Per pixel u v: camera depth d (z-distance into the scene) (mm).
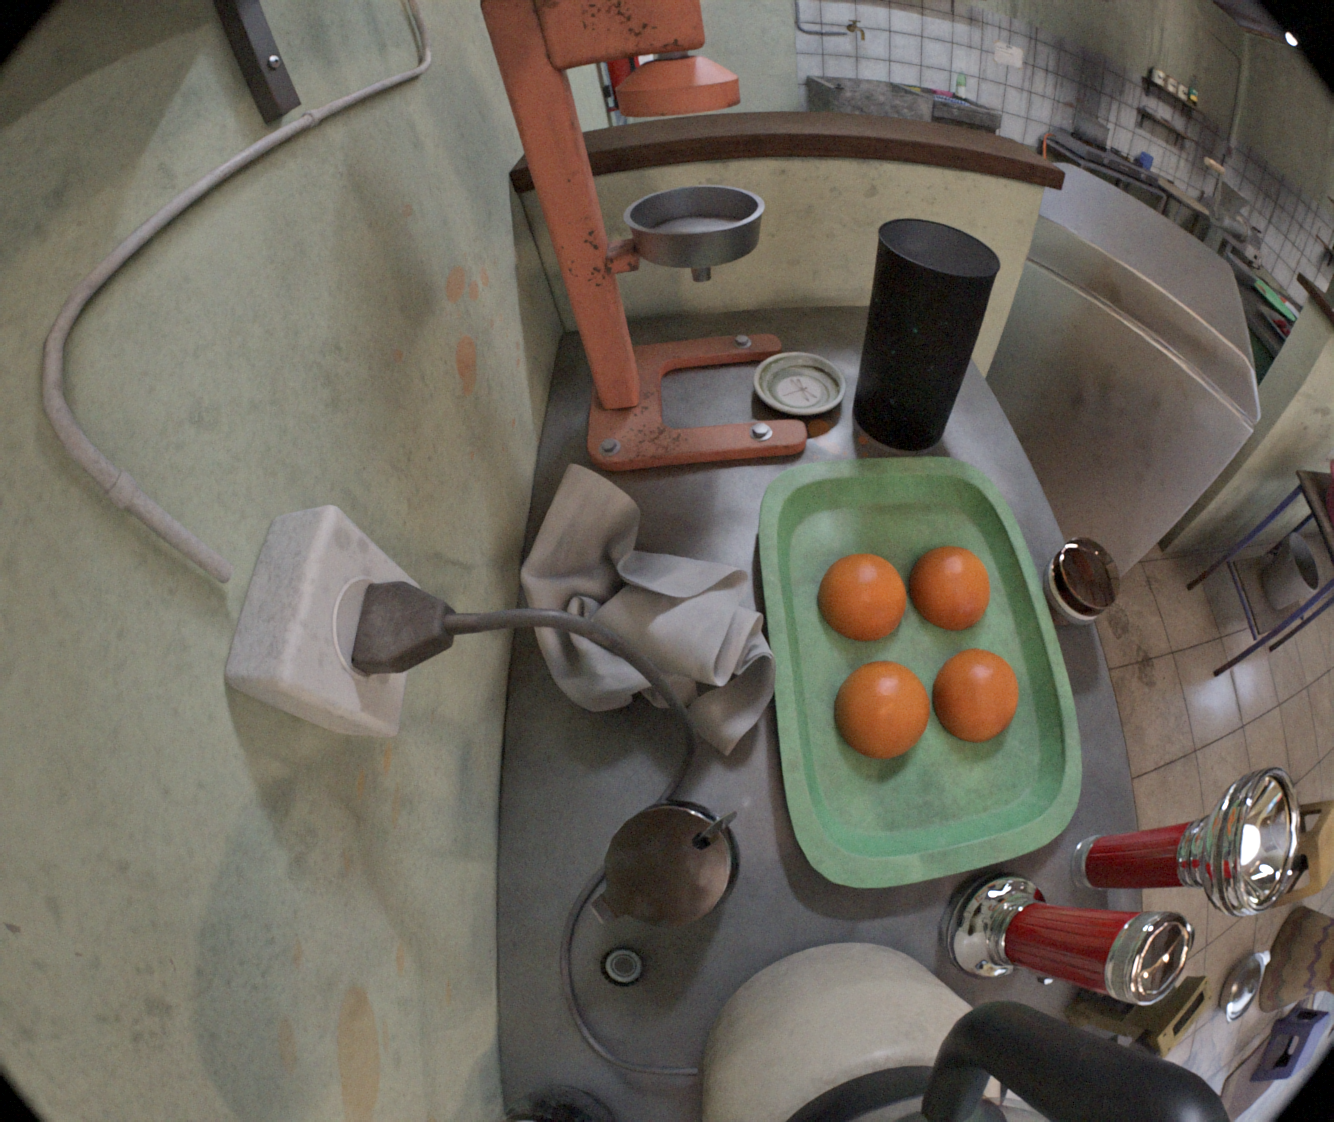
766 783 333
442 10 233
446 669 310
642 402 508
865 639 363
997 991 221
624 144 421
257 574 156
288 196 154
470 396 369
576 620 173
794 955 257
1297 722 715
